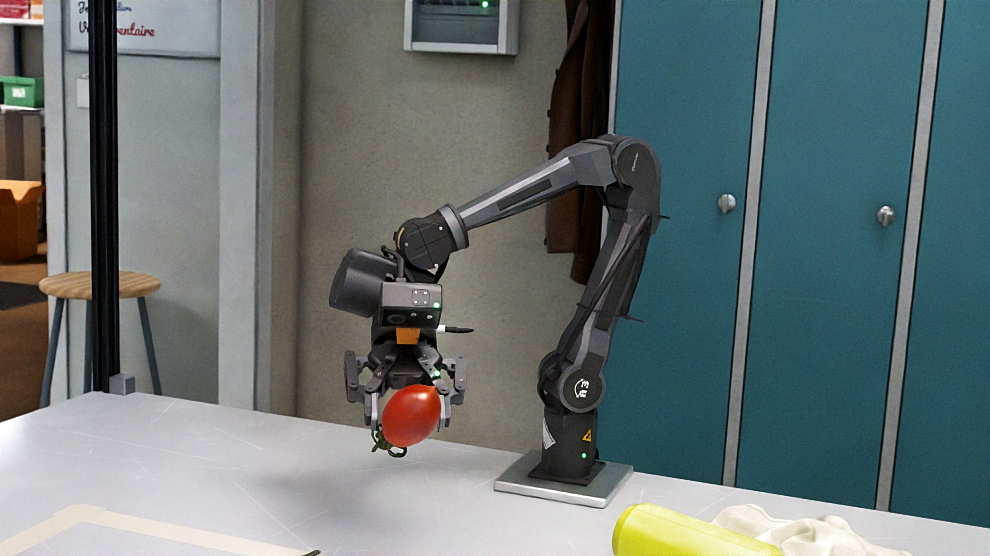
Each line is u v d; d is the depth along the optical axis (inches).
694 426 94.85
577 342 57.53
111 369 71.51
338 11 123.45
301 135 127.02
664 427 95.71
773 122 89.28
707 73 90.39
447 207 54.78
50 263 140.26
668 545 46.46
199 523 52.02
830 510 57.39
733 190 91.04
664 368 94.98
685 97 91.22
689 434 95.09
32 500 53.78
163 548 49.17
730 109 90.21
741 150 90.39
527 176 55.68
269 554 49.05
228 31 117.40
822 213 89.05
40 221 307.17
